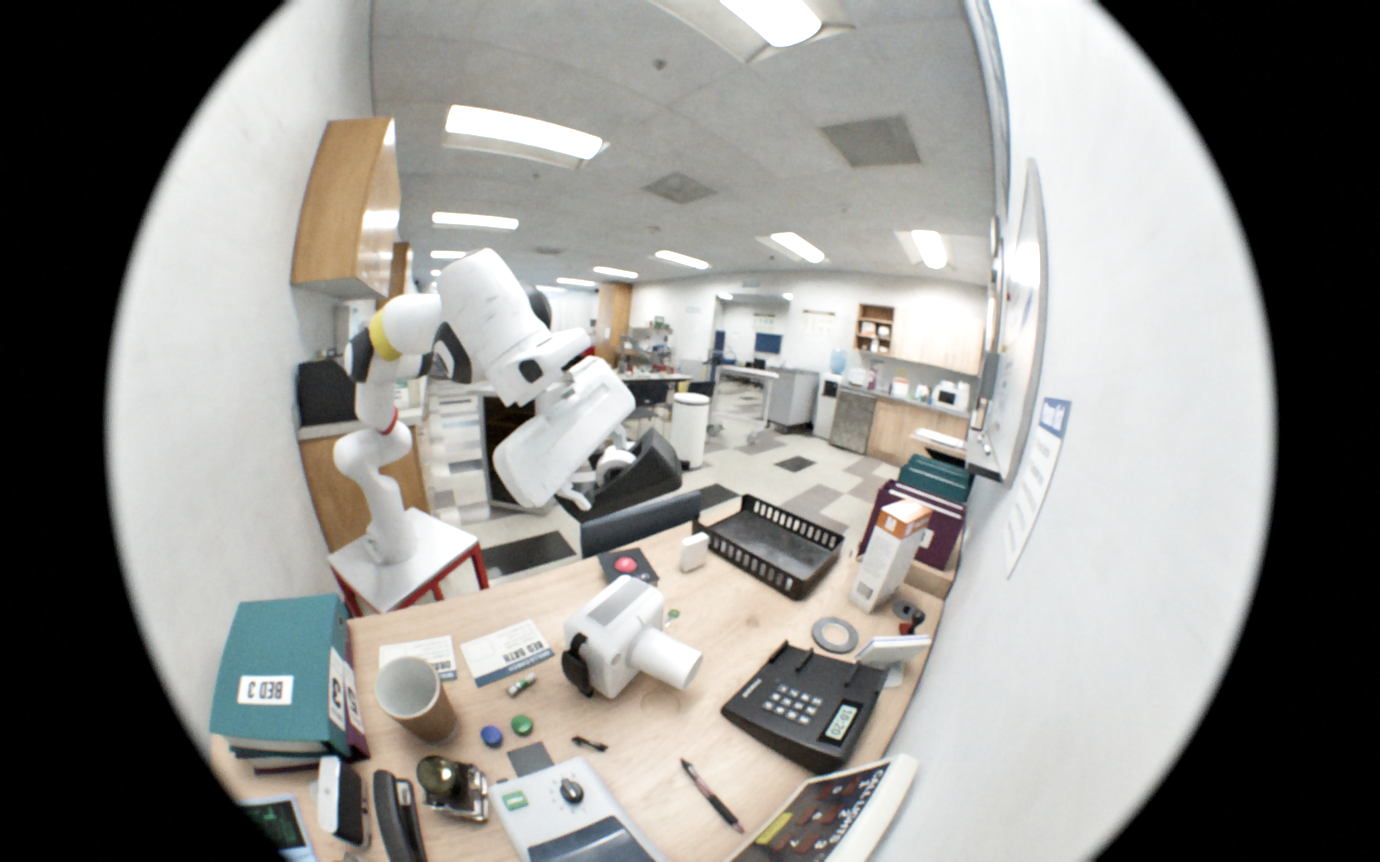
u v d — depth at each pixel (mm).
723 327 11537
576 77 1053
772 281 5680
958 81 591
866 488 3208
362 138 534
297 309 663
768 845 154
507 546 1763
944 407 3656
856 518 2565
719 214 3213
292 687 120
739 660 502
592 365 418
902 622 571
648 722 369
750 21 680
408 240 3407
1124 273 77
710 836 199
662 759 311
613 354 8886
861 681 382
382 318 421
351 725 161
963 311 3423
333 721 133
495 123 1378
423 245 3828
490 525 1925
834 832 125
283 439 598
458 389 5875
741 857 150
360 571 590
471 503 2124
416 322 413
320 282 687
